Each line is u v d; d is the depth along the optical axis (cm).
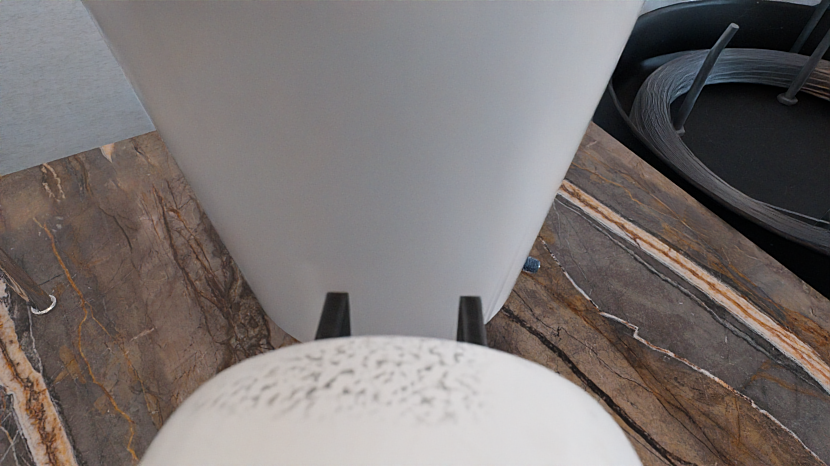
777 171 72.1
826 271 49.8
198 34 13.7
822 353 32.4
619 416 29.5
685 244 38.5
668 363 31.8
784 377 31.3
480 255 23.8
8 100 88.8
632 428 29.0
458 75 14.4
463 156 17.4
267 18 12.7
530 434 5.5
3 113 89.8
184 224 39.2
